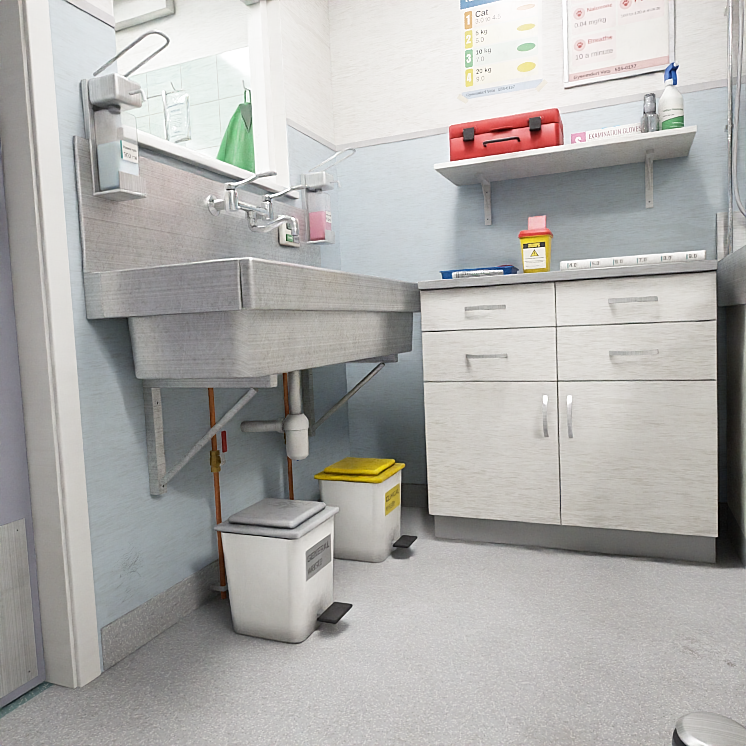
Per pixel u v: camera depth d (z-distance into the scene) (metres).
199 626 1.593
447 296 2.029
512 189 2.297
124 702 1.276
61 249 1.303
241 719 1.202
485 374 2.002
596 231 2.198
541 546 2.042
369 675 1.334
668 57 2.069
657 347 1.801
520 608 1.613
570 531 2.002
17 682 1.293
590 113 2.174
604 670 1.314
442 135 2.382
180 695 1.292
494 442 2.009
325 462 2.432
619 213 2.165
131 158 1.382
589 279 1.876
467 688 1.271
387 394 2.557
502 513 2.017
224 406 1.831
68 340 1.315
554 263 2.262
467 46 2.321
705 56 2.031
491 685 1.278
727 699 1.197
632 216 2.149
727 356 2.043
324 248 2.451
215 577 1.770
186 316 1.305
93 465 1.382
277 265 1.281
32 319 1.291
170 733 1.170
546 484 1.955
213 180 1.780
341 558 2.007
